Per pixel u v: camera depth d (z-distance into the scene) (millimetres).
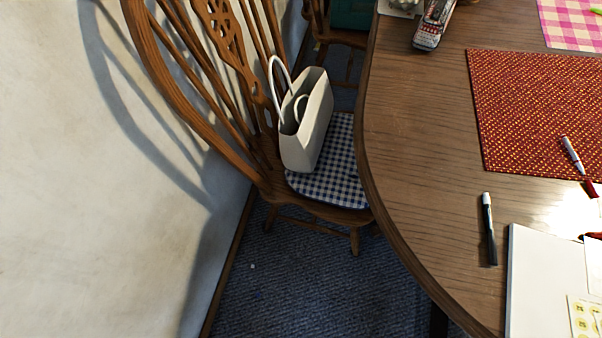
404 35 727
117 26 447
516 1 779
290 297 1142
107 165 480
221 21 546
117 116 481
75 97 402
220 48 553
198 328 1007
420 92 636
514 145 560
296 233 1263
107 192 491
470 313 429
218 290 1101
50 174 389
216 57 765
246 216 1273
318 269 1189
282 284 1166
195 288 918
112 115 470
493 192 519
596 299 423
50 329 434
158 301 717
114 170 497
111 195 501
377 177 541
